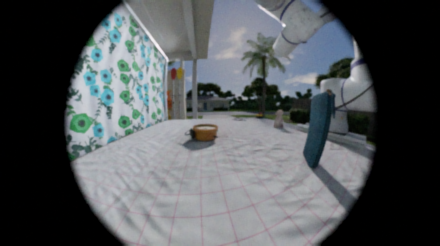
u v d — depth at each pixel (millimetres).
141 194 91
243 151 262
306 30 130
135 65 384
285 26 178
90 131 152
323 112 120
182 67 2189
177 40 1549
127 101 366
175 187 123
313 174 122
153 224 55
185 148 279
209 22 1142
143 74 482
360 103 119
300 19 118
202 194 116
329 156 160
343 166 105
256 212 82
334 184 78
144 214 63
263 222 67
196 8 803
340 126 227
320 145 124
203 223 70
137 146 255
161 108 835
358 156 105
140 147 252
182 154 239
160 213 72
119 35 192
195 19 1036
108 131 245
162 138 360
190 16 821
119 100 313
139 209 67
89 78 129
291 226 52
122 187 88
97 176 80
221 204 99
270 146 285
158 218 65
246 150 268
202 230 61
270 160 203
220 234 58
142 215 61
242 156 233
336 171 103
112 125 265
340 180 78
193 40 1423
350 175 74
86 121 135
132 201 73
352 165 92
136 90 446
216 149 279
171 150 258
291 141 311
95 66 138
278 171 158
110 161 139
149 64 531
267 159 209
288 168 161
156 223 58
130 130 395
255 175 157
